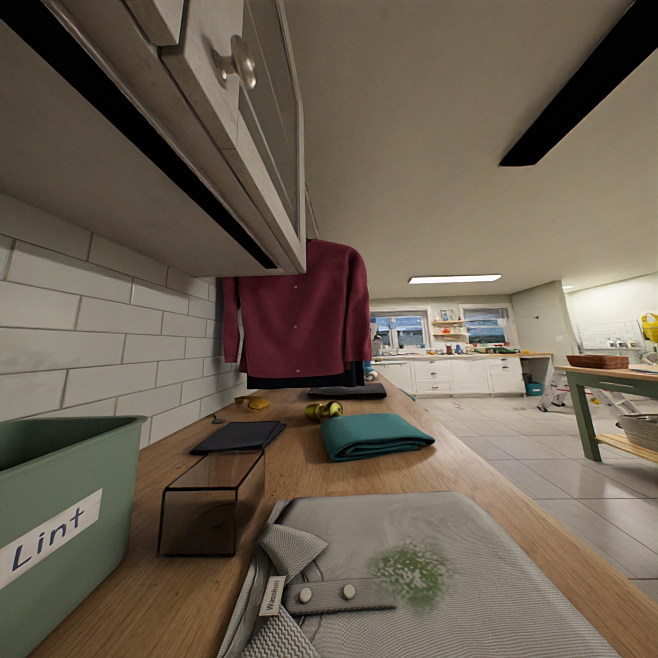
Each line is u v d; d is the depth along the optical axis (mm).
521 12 595
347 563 186
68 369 318
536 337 3641
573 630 138
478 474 316
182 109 177
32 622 139
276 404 728
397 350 4040
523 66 713
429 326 4103
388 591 158
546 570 182
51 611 148
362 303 685
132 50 142
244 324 672
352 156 1037
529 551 199
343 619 149
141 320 435
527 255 2293
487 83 757
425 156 1047
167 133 191
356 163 1077
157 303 474
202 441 432
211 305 667
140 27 135
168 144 197
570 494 1199
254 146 263
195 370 582
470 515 228
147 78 156
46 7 117
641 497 1163
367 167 1103
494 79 746
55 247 310
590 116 878
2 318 259
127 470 204
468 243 1980
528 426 2164
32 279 285
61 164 226
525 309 3835
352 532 215
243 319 675
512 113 859
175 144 200
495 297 4170
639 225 1738
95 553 175
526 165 1054
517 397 3285
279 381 759
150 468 354
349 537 210
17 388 268
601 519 1028
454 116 865
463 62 699
